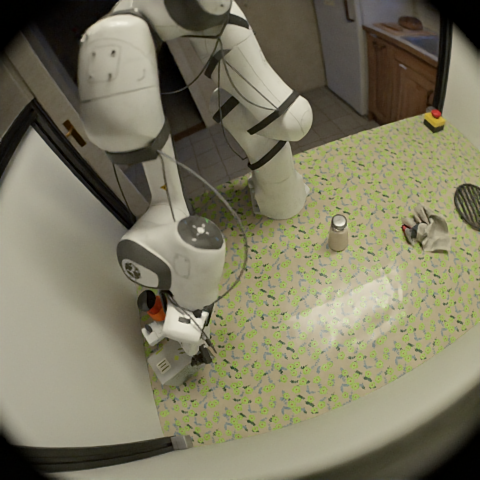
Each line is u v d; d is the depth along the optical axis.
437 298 0.554
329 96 2.319
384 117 1.749
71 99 1.776
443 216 0.595
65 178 0.620
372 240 0.688
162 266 0.392
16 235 0.390
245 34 0.358
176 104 3.005
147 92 0.277
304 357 0.595
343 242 0.668
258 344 0.642
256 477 0.176
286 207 0.767
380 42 1.257
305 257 0.722
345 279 0.660
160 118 0.327
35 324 0.368
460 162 0.712
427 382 0.268
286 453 0.245
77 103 1.833
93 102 0.252
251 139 0.610
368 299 0.617
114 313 0.647
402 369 0.505
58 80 1.580
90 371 0.458
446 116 0.812
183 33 0.281
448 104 0.761
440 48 0.588
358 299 0.625
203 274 0.392
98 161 1.348
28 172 0.465
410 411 0.189
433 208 0.672
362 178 0.795
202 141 2.424
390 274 0.628
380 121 1.924
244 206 0.863
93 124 0.272
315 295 0.664
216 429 0.554
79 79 0.243
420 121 0.852
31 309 0.373
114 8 0.260
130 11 0.223
